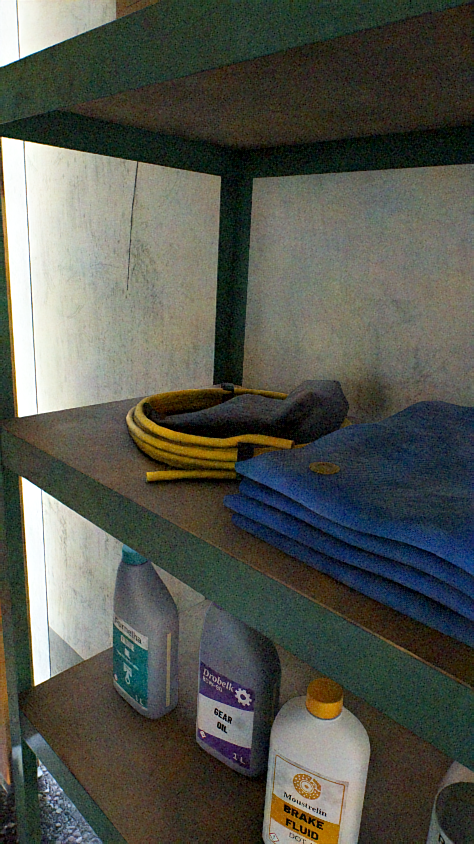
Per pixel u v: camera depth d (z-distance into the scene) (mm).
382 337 824
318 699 581
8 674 823
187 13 375
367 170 754
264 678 690
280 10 325
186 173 1051
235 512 507
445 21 379
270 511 445
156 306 1178
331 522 406
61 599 1738
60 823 1687
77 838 1647
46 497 1694
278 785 612
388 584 380
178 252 1103
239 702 706
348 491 411
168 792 708
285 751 597
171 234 1108
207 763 751
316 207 866
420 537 349
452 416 616
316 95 569
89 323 1369
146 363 1235
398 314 800
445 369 766
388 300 808
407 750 787
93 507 573
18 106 546
